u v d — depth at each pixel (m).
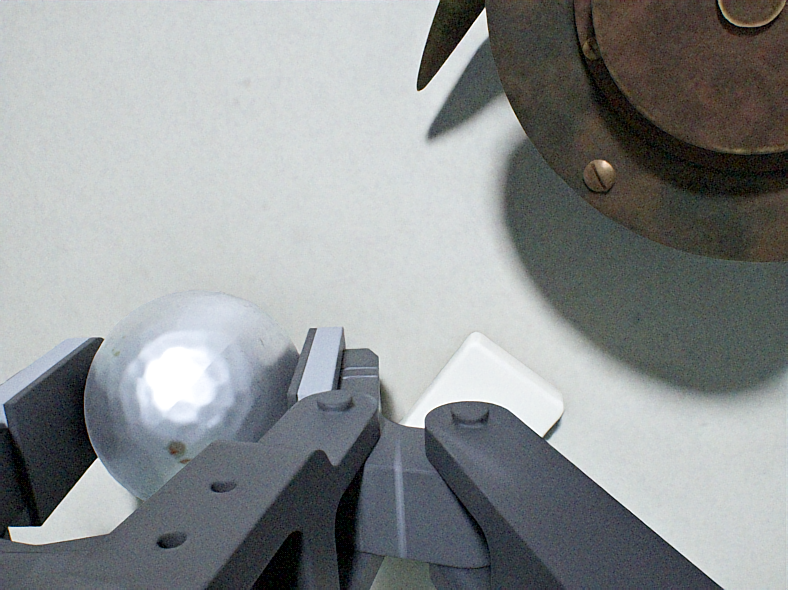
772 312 0.126
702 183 0.085
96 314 0.151
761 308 0.127
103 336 0.152
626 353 0.133
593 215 0.127
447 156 0.129
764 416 0.132
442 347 0.139
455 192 0.130
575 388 0.137
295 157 0.133
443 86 0.125
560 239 0.129
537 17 0.086
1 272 0.152
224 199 0.138
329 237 0.137
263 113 0.132
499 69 0.092
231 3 0.127
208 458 0.068
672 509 0.141
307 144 0.132
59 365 0.114
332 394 0.092
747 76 0.073
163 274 0.145
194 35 0.130
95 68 0.135
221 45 0.130
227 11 0.128
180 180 0.139
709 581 0.053
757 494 0.137
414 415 0.136
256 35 0.128
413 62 0.125
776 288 0.125
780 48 0.070
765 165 0.080
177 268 0.144
